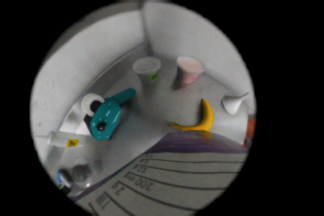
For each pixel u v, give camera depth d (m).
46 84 0.118
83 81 0.231
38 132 0.132
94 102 0.132
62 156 0.256
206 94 0.221
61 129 0.217
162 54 0.346
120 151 0.215
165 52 0.322
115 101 0.186
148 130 0.223
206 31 0.118
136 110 0.259
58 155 0.234
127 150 0.212
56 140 0.207
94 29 0.133
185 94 0.240
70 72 0.170
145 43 0.309
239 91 0.167
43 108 0.135
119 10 0.124
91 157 0.225
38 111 0.120
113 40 0.210
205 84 0.236
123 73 0.345
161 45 0.297
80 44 0.138
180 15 0.121
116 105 0.195
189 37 0.180
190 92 0.239
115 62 0.276
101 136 0.179
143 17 0.192
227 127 0.159
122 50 0.273
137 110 0.258
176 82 0.269
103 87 0.304
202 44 0.169
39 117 0.128
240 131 0.135
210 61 0.199
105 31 0.163
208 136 0.061
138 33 0.255
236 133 0.140
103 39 0.182
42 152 0.156
